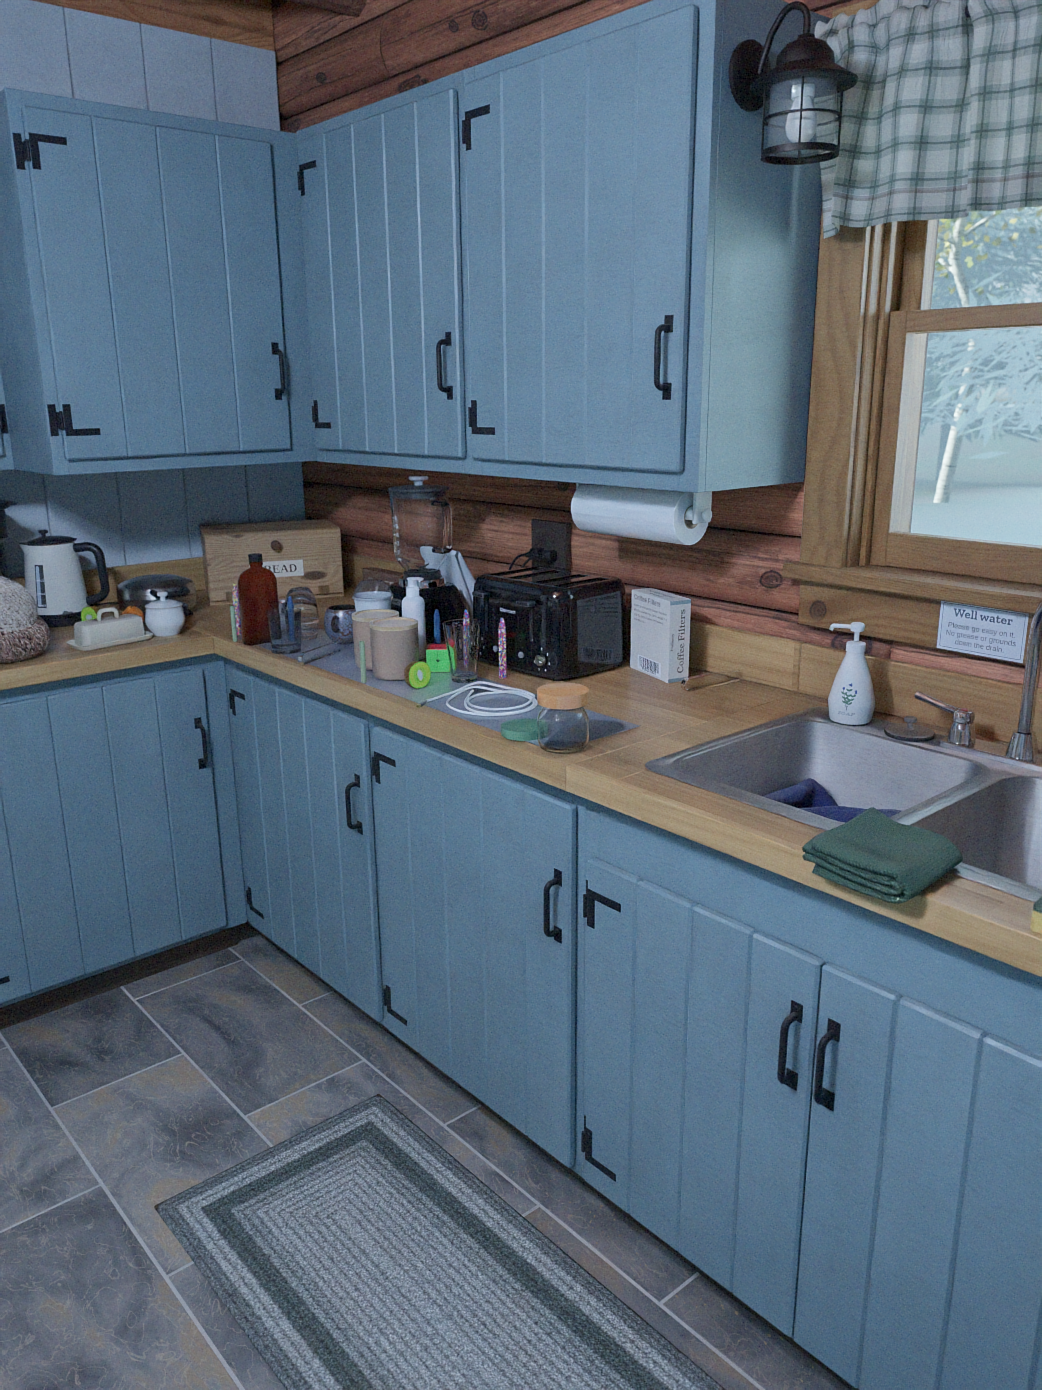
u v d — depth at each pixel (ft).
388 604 7.878
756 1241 5.311
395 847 7.260
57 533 9.751
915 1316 4.646
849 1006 4.602
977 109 5.143
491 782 6.279
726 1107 5.294
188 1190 6.792
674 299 5.783
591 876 5.748
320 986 9.158
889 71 5.420
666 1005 5.488
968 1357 4.476
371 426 8.207
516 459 7.006
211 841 9.134
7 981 8.226
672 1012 5.463
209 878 9.194
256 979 9.278
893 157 5.454
